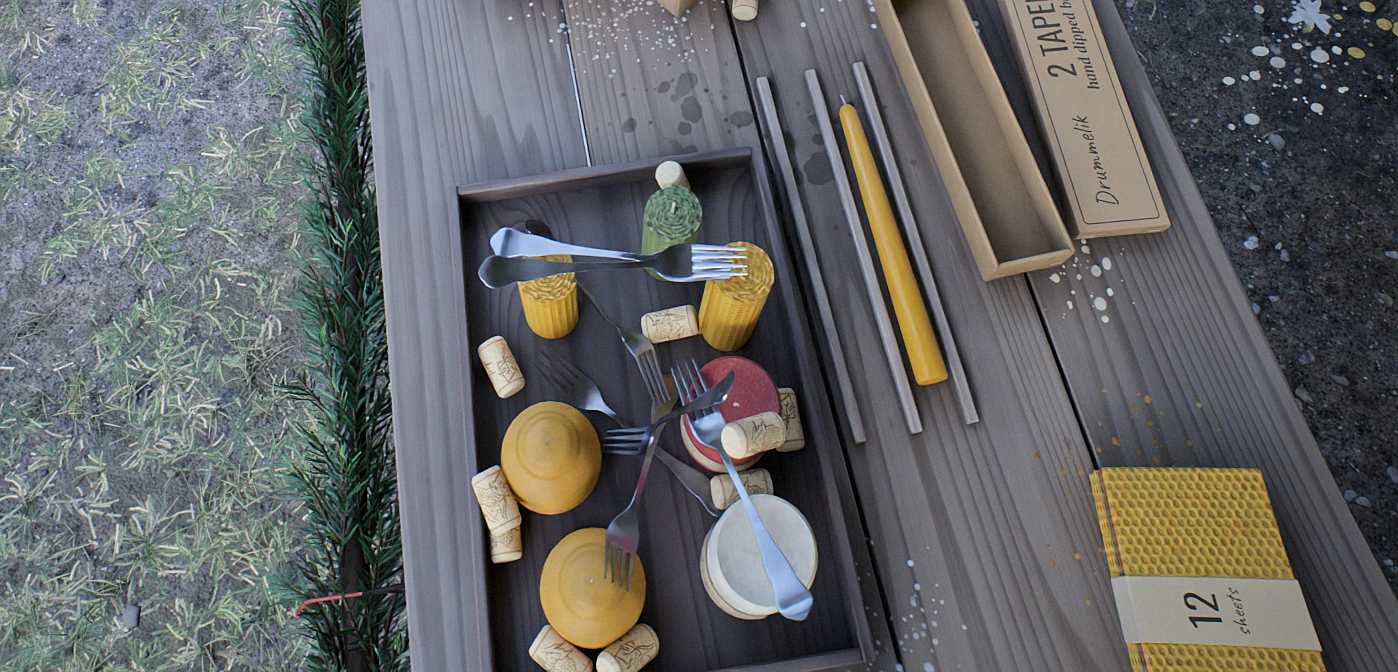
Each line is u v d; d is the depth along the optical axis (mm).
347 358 946
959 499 817
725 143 940
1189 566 776
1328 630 785
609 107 955
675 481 816
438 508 812
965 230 901
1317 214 1751
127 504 1557
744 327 801
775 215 881
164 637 1486
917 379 842
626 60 975
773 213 881
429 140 941
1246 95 1841
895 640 782
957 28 983
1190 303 882
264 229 1732
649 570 790
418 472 823
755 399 762
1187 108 1830
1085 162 918
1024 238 901
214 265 1706
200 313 1674
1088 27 975
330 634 823
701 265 748
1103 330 872
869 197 904
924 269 883
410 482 820
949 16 992
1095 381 855
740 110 954
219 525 1545
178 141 1798
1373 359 1654
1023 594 790
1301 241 1731
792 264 894
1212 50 1878
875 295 874
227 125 1810
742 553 693
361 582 824
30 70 1855
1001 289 886
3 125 1810
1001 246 897
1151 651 753
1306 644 757
